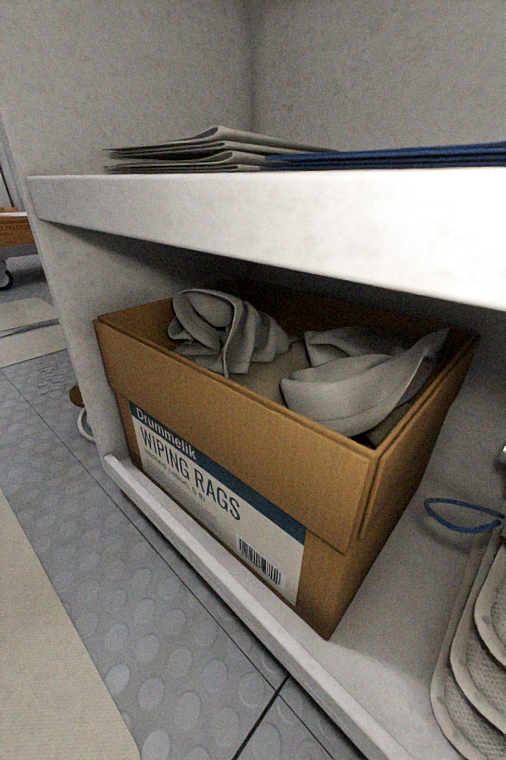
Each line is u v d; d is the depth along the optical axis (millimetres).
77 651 329
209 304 360
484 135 293
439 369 369
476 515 405
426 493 433
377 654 284
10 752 272
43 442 594
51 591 377
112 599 372
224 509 327
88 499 488
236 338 373
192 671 318
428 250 99
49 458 560
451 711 238
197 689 307
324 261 124
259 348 388
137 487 409
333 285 446
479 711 232
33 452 572
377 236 108
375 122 345
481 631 210
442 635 297
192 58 359
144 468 442
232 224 148
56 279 337
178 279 444
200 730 284
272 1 370
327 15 340
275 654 289
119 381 374
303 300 455
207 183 149
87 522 455
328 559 243
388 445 190
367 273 115
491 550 301
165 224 181
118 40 307
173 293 446
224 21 370
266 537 292
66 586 384
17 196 4176
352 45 335
